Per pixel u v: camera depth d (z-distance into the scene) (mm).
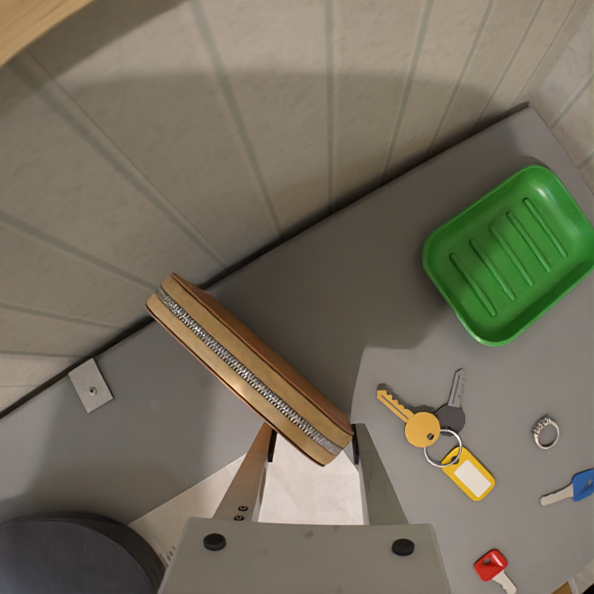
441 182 340
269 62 159
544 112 368
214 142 191
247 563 113
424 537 123
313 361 329
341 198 357
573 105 325
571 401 315
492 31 216
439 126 320
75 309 265
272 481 319
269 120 198
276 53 156
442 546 307
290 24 144
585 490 302
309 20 147
